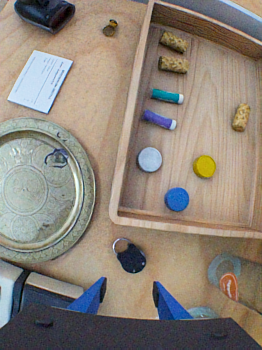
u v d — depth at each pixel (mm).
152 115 333
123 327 72
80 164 322
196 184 356
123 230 338
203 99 369
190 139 359
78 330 65
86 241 326
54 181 321
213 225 339
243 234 312
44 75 322
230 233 307
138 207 335
